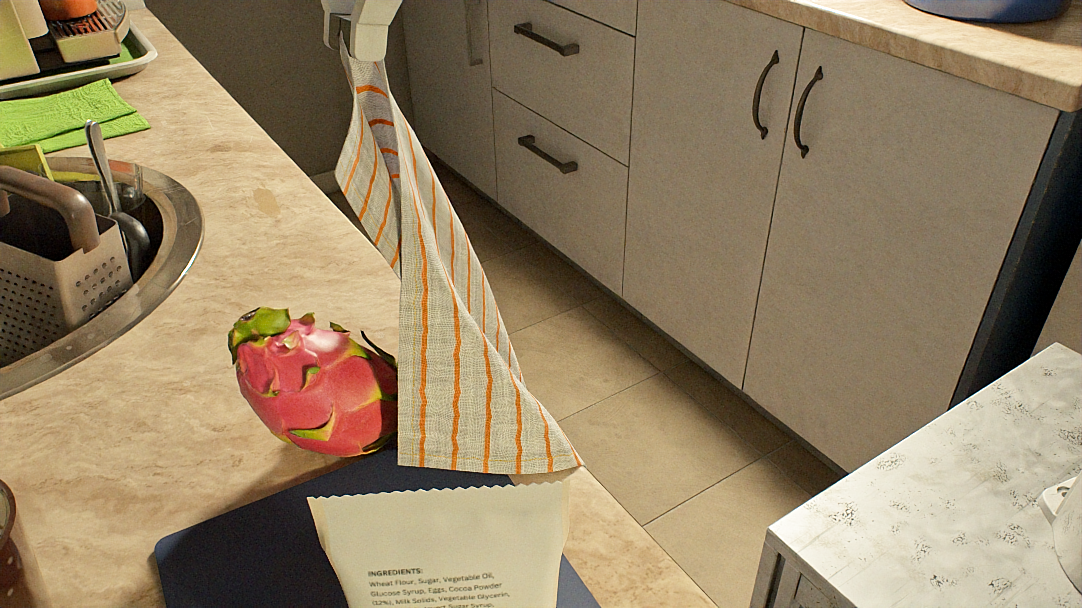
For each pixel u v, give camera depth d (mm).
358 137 397
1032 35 1122
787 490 1668
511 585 253
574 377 1962
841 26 1227
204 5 2255
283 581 434
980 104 1107
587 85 1860
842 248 1393
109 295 647
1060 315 1202
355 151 393
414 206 439
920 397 1361
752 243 1577
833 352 1494
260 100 2467
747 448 1764
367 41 399
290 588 431
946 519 692
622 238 1951
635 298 1992
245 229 738
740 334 1700
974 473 732
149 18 1260
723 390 1915
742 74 1451
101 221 641
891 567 655
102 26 1048
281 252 705
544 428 492
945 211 1206
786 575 688
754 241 1570
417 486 486
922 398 1358
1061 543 660
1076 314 1182
